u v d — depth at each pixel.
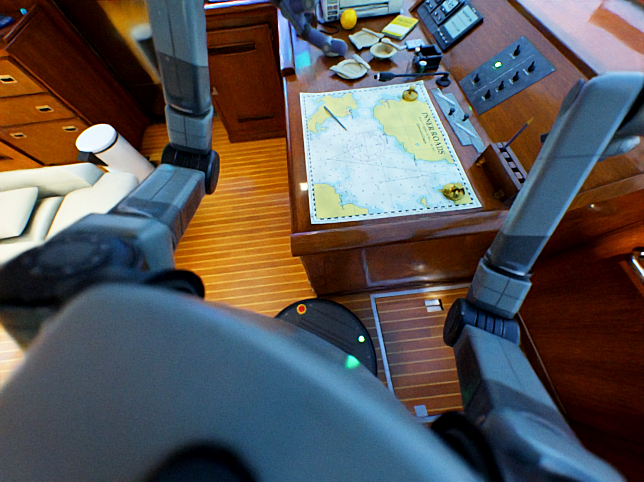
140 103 2.099
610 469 0.187
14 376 0.120
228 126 1.876
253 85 1.601
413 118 0.810
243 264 1.550
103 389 0.115
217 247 1.617
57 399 0.115
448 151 0.736
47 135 1.687
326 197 0.686
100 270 0.204
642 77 0.283
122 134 1.926
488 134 0.757
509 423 0.206
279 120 1.880
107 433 0.108
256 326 0.136
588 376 0.955
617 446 0.823
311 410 0.107
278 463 0.099
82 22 1.555
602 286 0.869
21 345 0.193
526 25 0.755
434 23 1.021
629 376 0.821
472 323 0.412
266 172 1.888
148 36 1.662
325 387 0.112
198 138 0.439
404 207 0.656
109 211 0.298
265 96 1.682
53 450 0.106
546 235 0.362
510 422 0.207
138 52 1.743
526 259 0.381
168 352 0.121
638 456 0.759
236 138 2.015
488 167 0.678
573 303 0.979
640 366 0.789
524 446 0.189
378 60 0.971
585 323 0.942
